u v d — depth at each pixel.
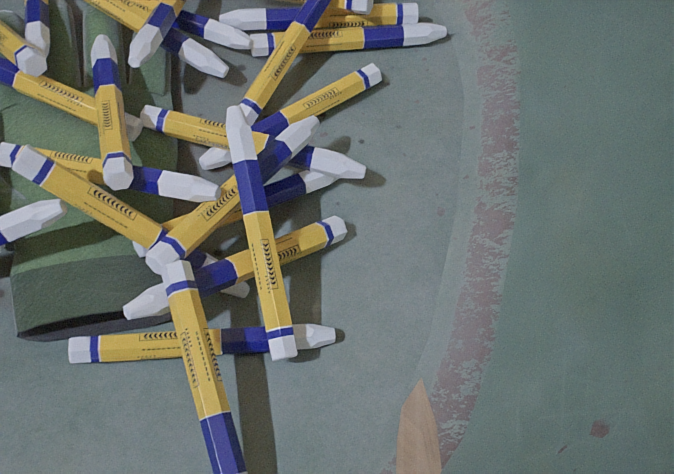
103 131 0.385
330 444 0.363
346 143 0.459
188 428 0.361
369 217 0.433
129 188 0.384
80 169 0.389
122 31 0.490
